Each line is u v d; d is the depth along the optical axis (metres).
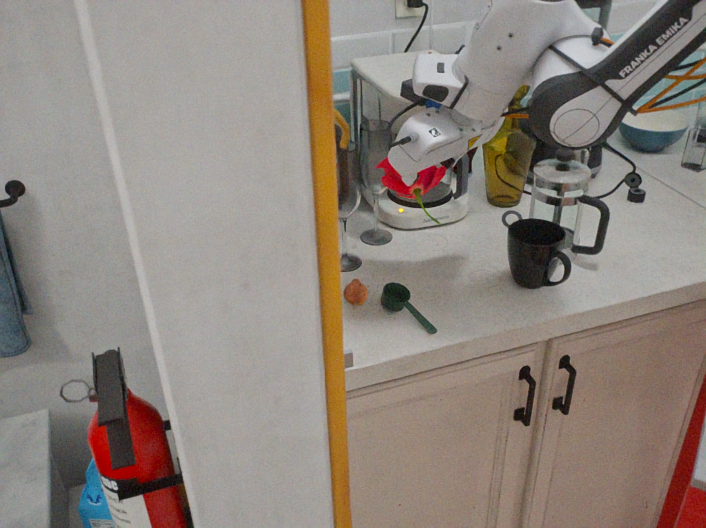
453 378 1.105
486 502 1.320
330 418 0.588
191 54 0.398
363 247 1.266
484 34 0.842
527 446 1.294
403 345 1.033
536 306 1.104
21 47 1.227
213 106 0.417
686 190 1.418
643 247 1.242
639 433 1.372
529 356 1.138
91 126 1.334
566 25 0.828
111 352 0.745
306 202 0.471
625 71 0.755
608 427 1.327
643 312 1.140
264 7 0.398
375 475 1.174
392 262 1.222
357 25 1.405
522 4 0.799
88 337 1.561
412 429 1.146
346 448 0.613
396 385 1.075
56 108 1.297
